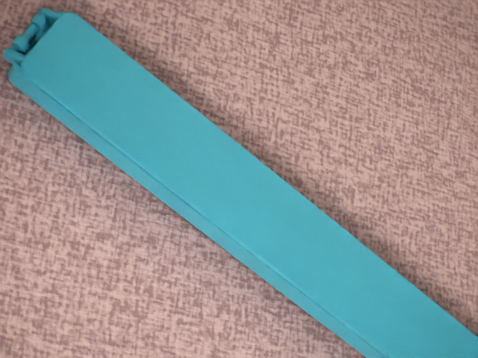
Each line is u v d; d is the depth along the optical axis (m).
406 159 0.182
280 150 0.168
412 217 0.178
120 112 0.147
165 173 0.147
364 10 0.188
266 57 0.172
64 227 0.145
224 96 0.166
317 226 0.158
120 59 0.149
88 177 0.149
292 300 0.158
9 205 0.141
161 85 0.152
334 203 0.170
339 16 0.184
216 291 0.154
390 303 0.160
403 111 0.185
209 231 0.153
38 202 0.144
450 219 0.183
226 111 0.165
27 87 0.145
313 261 0.155
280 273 0.152
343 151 0.175
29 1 0.153
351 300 0.156
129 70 0.150
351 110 0.179
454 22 0.200
